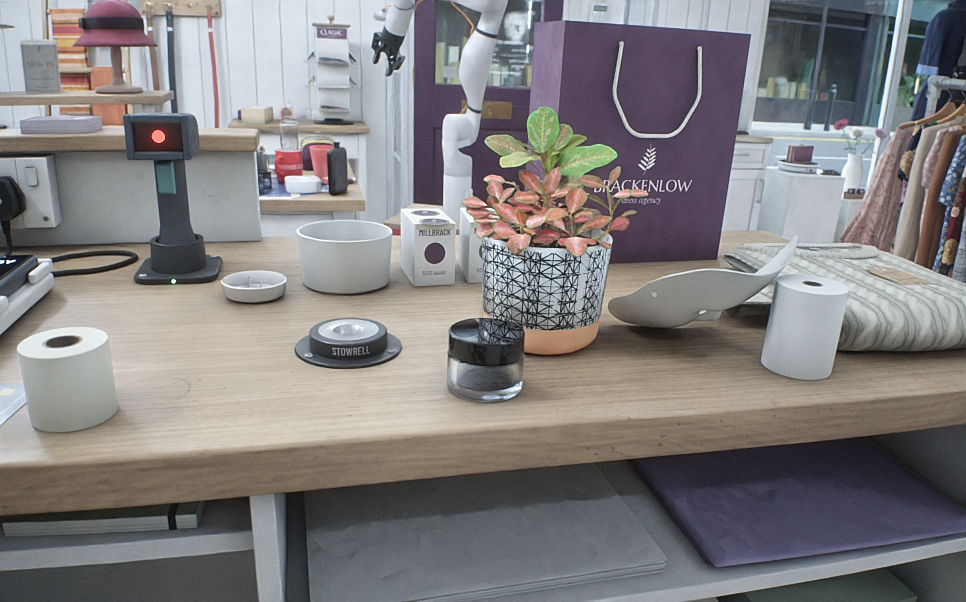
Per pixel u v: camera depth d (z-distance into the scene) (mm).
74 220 946
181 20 3736
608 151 655
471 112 2316
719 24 4454
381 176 4268
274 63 3921
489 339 568
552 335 657
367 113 4128
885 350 715
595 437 566
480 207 672
